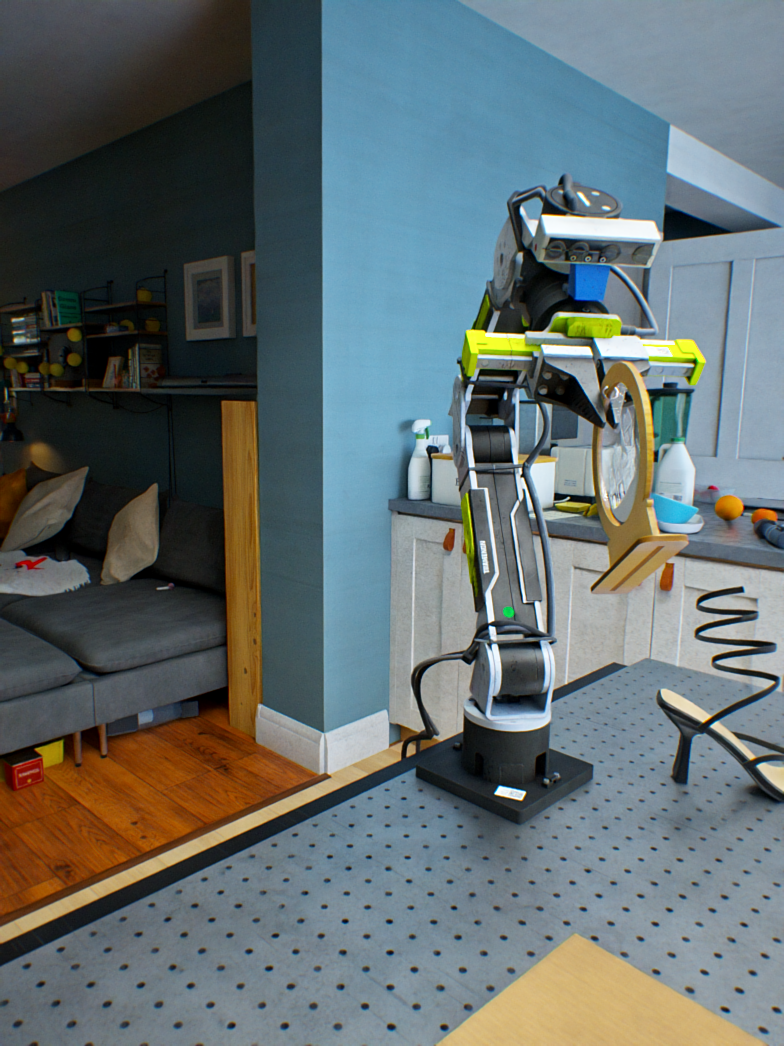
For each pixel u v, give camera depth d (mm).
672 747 948
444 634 2647
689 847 737
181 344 3961
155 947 596
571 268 612
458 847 732
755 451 3664
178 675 2911
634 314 3988
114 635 2844
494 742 816
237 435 2804
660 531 2124
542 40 2952
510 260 708
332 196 2388
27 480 4741
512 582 840
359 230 2483
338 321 2469
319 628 2609
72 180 4557
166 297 4007
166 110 3722
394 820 778
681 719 840
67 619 3039
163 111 3736
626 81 3324
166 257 3964
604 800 821
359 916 634
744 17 2757
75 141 4195
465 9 2700
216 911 638
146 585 3584
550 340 606
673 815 793
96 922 623
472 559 858
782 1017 535
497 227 2977
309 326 2469
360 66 2401
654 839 749
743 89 3396
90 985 561
